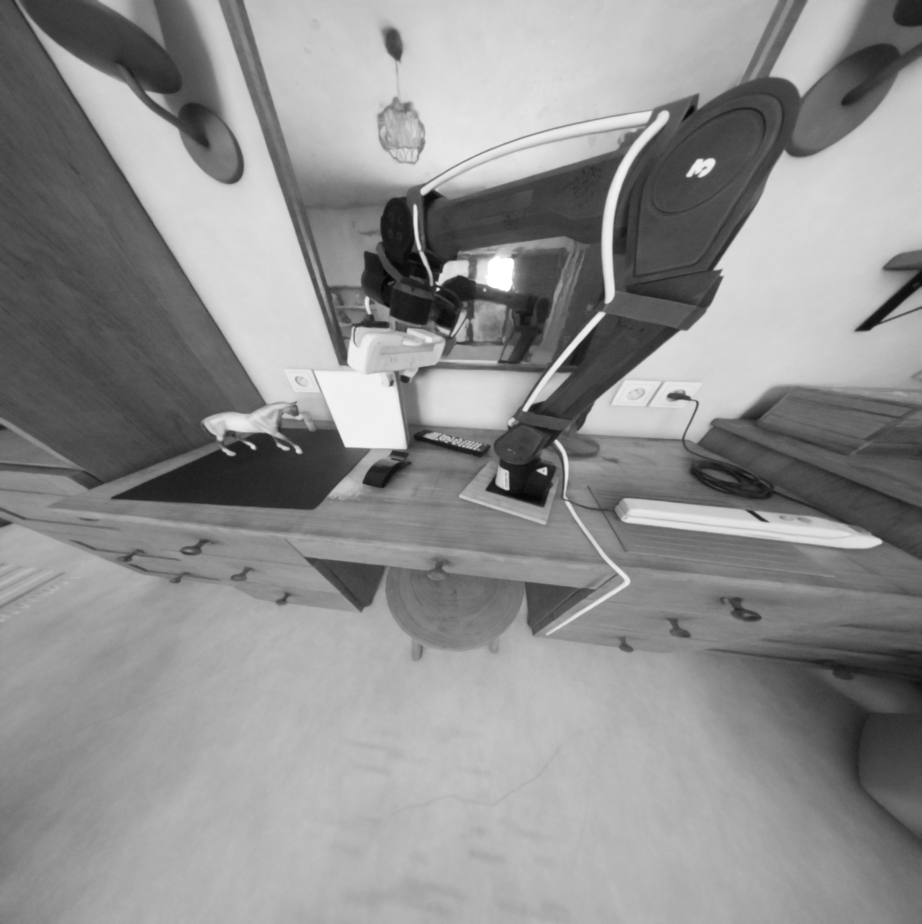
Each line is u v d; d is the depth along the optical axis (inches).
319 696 23.53
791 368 19.16
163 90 11.97
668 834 17.26
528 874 15.90
